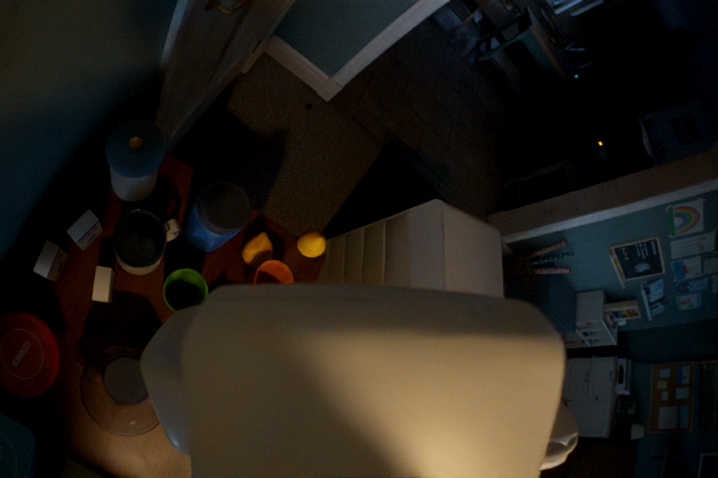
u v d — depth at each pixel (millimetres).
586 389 3197
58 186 415
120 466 386
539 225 2451
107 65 352
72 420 359
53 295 390
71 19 209
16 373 277
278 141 1751
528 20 3261
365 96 2274
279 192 1696
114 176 404
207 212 441
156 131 409
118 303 463
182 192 575
